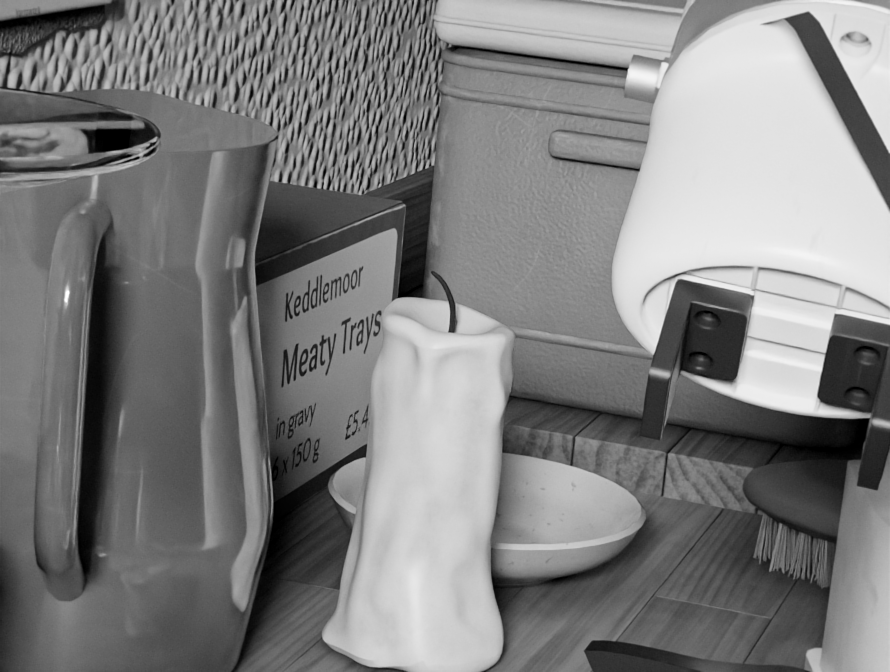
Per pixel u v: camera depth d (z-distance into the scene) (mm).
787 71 497
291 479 938
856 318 477
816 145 483
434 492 775
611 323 1110
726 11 506
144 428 711
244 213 723
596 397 1119
